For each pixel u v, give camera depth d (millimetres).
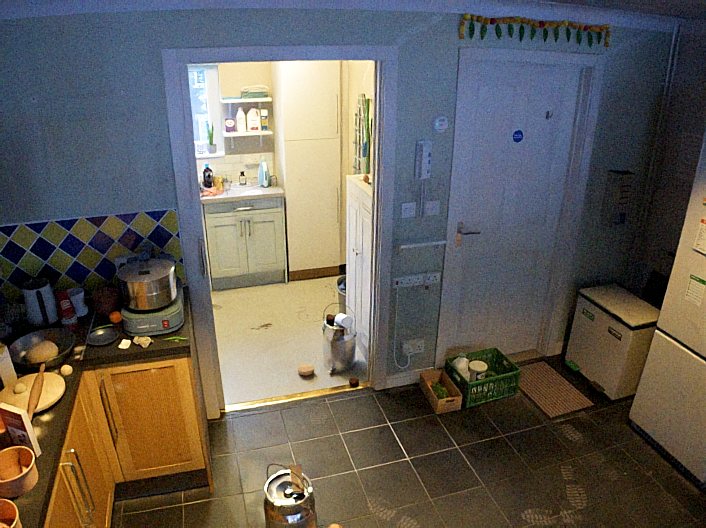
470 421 3080
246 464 2758
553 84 2976
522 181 3191
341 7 2389
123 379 2183
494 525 2377
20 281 2459
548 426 3021
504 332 3639
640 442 2857
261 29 2337
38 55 2107
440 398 3250
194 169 2557
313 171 4494
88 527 1818
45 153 2276
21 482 1393
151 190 2486
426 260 3097
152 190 2488
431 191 2924
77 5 2064
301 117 4279
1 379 1840
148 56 2245
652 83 3062
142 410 2268
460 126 2798
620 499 2481
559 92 3019
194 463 2461
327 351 3524
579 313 3418
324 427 3040
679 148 3140
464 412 3158
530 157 3134
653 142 3246
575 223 3296
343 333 3456
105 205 2450
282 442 2920
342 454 2835
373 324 3202
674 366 2595
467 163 3023
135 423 2284
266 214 4513
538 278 3532
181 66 2349
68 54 2143
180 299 2379
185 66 2354
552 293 3554
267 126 4632
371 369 3340
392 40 2525
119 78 2246
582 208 3285
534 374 3504
